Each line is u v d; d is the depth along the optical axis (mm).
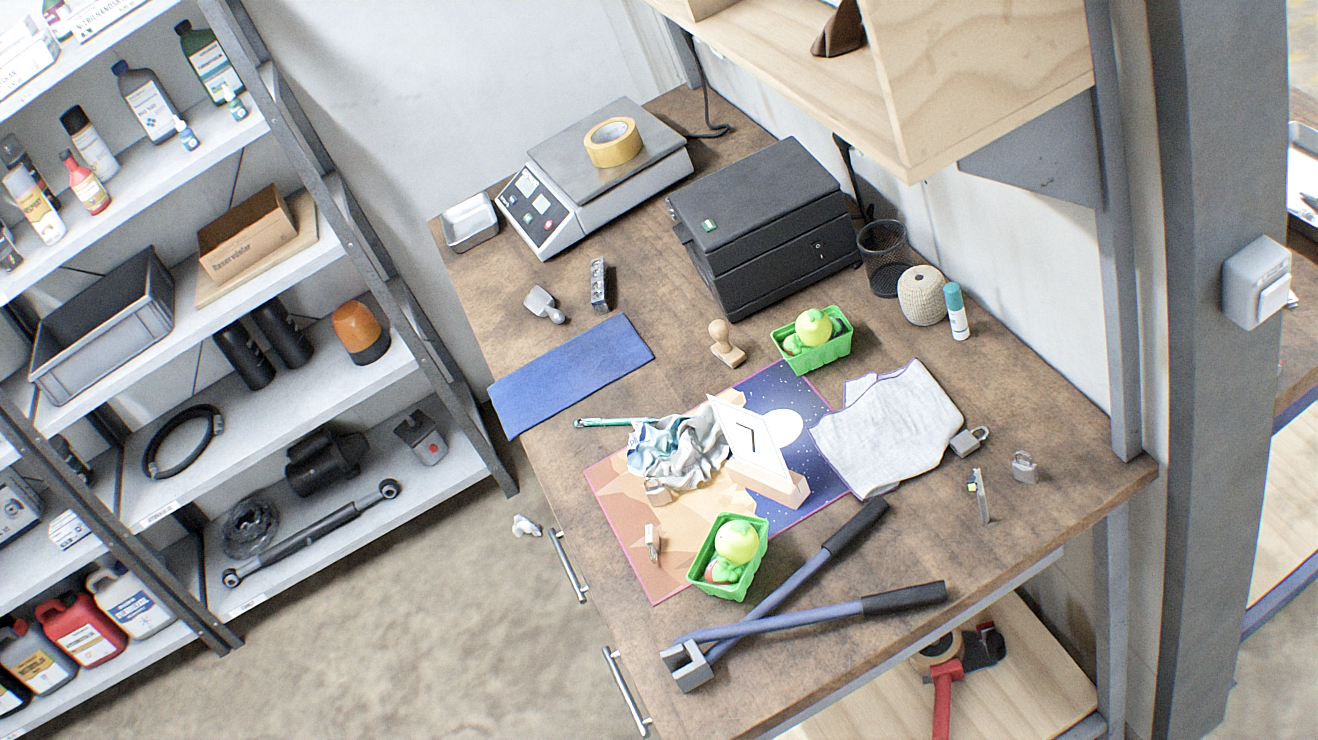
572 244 2096
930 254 1704
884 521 1352
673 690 1270
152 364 2335
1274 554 1809
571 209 2049
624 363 1760
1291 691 1767
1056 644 1858
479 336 1974
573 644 2507
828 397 1552
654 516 1493
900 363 1551
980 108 890
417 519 3026
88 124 2249
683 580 1391
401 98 2716
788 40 1152
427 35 2654
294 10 2478
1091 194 1013
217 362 2888
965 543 1282
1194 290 1016
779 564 1360
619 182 2061
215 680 2799
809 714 1357
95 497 2439
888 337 1600
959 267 1616
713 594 1355
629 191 2069
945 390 1481
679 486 1492
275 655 2800
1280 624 1881
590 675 2422
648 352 1759
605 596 1418
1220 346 1088
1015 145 941
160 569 2626
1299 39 3275
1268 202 995
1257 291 988
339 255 2395
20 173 2038
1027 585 2093
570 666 2460
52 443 2622
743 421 1374
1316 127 1597
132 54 2358
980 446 1385
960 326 1522
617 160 2062
